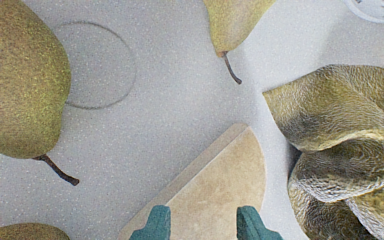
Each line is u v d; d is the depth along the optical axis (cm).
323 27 19.0
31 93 9.6
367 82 19.8
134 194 15.6
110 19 15.0
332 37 19.2
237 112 17.4
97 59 14.9
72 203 14.8
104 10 14.9
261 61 17.8
